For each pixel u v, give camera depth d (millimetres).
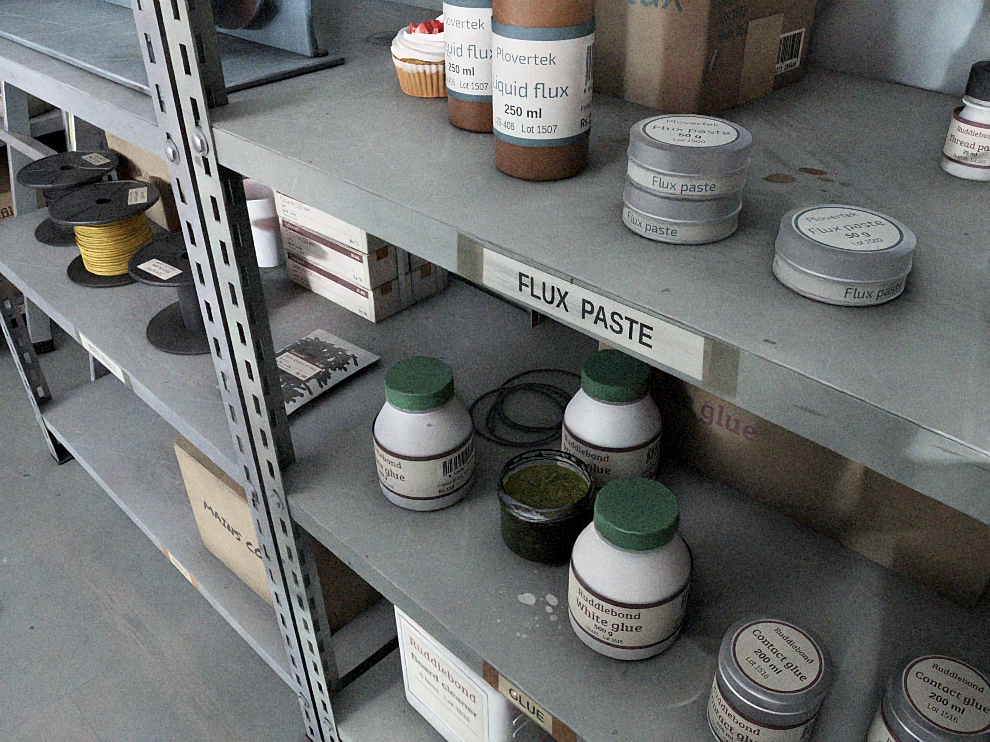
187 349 1059
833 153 548
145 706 1187
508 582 723
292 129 597
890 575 722
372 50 857
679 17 580
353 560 765
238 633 1293
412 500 784
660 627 635
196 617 1318
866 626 678
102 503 1533
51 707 1183
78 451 1467
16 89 1681
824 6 697
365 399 975
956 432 310
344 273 1105
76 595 1354
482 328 1099
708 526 774
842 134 578
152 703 1191
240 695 1202
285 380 970
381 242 1063
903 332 367
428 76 639
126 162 1377
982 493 308
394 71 717
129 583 1376
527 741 937
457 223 463
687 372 387
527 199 489
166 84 628
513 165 509
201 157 637
